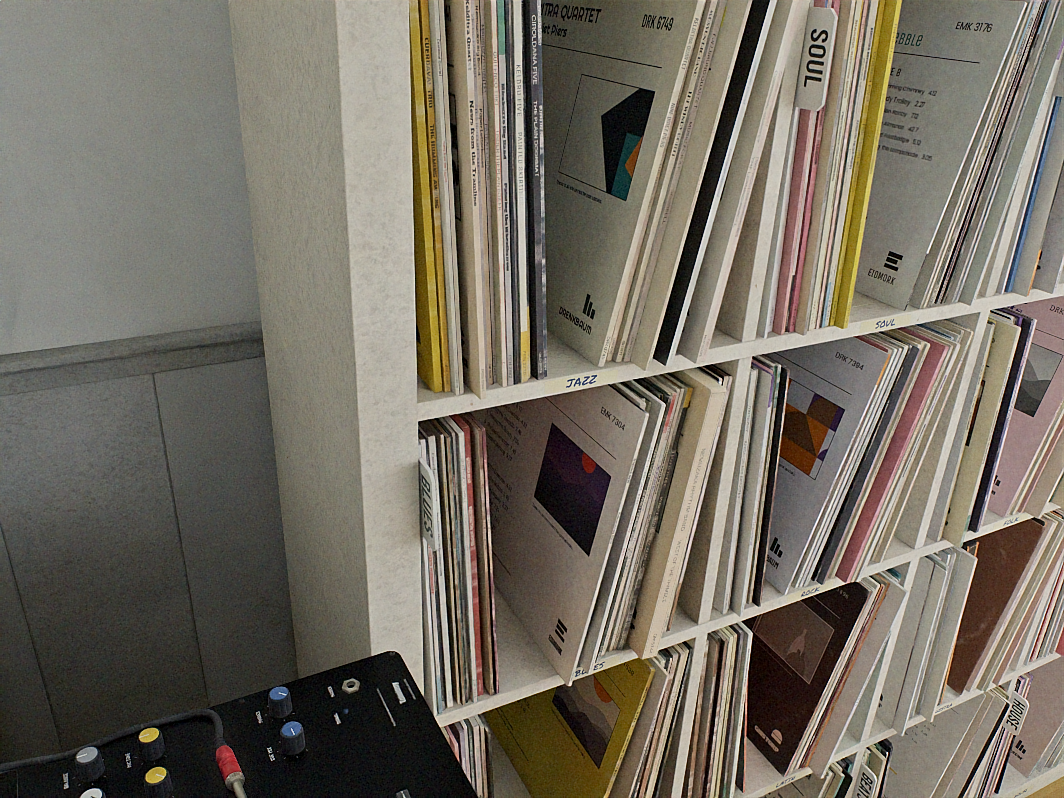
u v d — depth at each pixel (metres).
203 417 1.143
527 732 1.222
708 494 0.947
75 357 1.029
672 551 0.899
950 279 0.964
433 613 0.816
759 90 0.721
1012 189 0.922
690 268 0.764
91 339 1.054
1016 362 1.080
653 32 0.730
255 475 1.212
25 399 1.034
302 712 0.703
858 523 1.070
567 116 0.841
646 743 1.027
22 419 1.042
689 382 0.857
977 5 0.886
